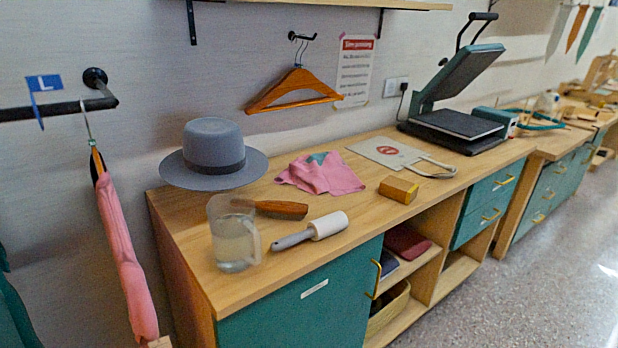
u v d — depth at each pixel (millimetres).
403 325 1499
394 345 1515
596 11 1927
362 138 1492
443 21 1609
